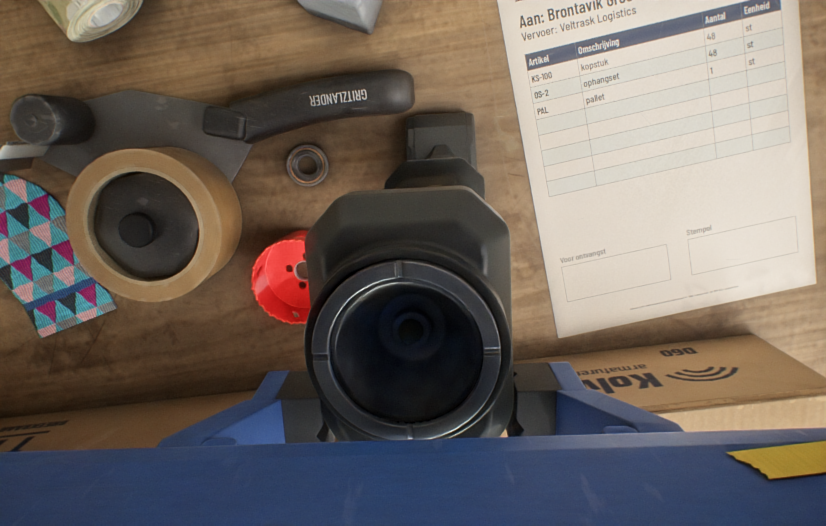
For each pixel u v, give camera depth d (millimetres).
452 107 429
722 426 371
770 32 416
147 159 386
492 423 111
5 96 426
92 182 389
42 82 424
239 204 442
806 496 69
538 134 433
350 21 378
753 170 439
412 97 395
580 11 412
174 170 387
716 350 448
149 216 389
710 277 460
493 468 76
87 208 393
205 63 421
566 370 126
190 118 428
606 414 106
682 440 82
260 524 67
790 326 470
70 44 418
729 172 440
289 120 391
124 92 424
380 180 442
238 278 460
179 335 472
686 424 371
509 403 115
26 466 80
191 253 407
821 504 67
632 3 411
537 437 85
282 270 452
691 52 419
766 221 449
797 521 65
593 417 109
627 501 69
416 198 107
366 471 77
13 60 420
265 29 415
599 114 429
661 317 468
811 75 423
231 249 435
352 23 384
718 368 419
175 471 78
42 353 476
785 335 472
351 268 100
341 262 105
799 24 414
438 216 104
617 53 419
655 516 66
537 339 473
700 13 412
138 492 74
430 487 73
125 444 415
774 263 457
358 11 332
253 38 417
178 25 415
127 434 430
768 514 66
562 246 454
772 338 473
